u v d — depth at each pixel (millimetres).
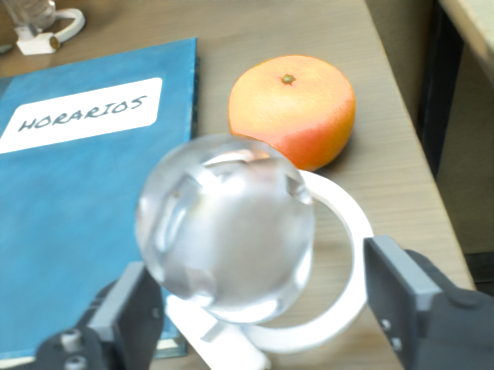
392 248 110
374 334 156
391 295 100
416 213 187
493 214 784
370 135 226
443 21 433
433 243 176
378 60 269
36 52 378
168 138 229
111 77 287
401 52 545
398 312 96
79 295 172
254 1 362
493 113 613
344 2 329
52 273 183
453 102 600
